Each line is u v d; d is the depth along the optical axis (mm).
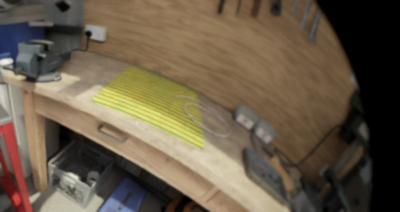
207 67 567
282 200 281
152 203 1322
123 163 1461
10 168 1355
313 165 313
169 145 423
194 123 489
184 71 662
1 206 937
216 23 395
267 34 247
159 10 522
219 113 573
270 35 238
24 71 534
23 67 528
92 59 804
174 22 523
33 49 480
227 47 434
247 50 370
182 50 597
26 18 649
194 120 489
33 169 1184
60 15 875
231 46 417
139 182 1397
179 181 528
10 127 506
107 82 619
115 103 517
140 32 665
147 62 760
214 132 474
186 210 792
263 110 464
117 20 684
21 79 620
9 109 884
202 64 575
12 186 1136
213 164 381
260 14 211
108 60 813
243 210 391
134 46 741
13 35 677
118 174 1489
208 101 633
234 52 424
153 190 1348
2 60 721
